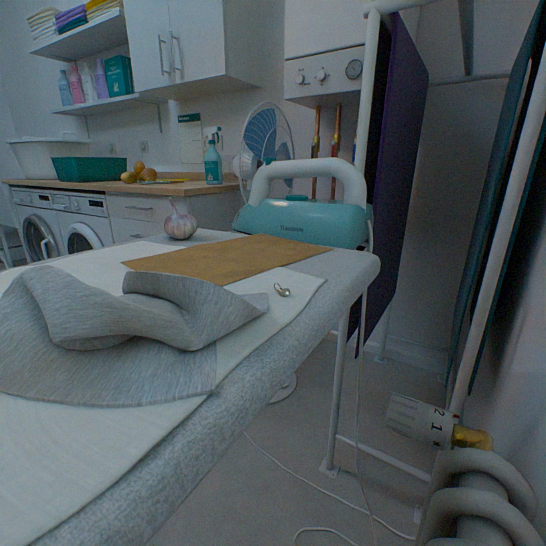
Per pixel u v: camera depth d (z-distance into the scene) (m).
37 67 2.669
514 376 0.620
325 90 1.178
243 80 1.490
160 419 0.146
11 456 0.130
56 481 0.119
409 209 1.407
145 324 0.174
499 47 1.095
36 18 2.071
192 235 0.536
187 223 0.487
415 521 0.899
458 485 0.334
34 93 2.815
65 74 2.324
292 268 0.364
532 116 0.530
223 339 0.215
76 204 1.808
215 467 1.066
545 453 0.401
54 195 1.950
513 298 0.782
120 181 1.888
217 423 0.151
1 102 3.086
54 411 0.153
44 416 0.150
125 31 1.851
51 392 0.162
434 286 1.446
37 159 2.012
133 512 0.113
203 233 0.551
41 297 0.185
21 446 0.134
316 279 0.324
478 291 1.096
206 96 1.821
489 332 1.024
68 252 1.999
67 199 1.875
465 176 1.258
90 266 0.369
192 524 0.898
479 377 1.026
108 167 1.874
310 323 0.242
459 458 0.321
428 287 1.461
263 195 0.572
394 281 1.337
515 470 0.302
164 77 1.575
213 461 0.149
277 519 0.909
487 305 0.651
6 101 3.116
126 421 0.146
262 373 0.185
